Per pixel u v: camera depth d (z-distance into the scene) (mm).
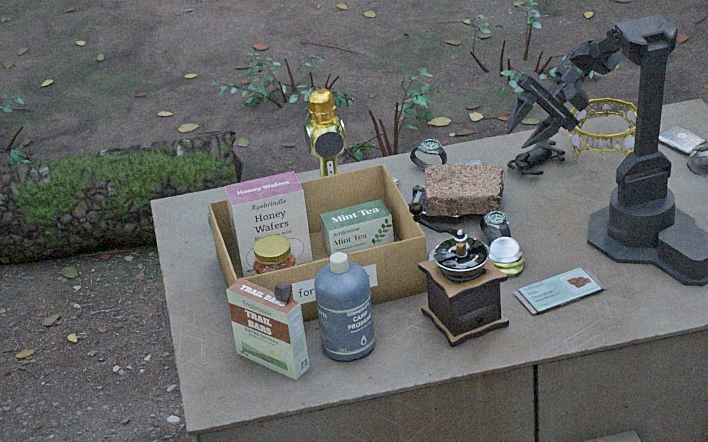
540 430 2608
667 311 2581
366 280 2480
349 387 2485
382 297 2665
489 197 2811
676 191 2891
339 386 2489
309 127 2836
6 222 4418
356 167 3069
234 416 2449
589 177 2960
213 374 2545
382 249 2604
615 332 2545
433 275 2537
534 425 2631
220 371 2550
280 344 2485
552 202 2897
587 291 2632
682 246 2647
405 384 2479
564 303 2616
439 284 2515
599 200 2888
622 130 3099
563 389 2563
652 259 2696
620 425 2644
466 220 2870
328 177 2809
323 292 2465
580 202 2888
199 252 2859
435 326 2602
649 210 2702
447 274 2516
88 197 4416
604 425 2635
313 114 2813
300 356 2501
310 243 2843
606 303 2614
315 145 2831
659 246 2681
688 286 2635
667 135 3035
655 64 2533
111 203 4417
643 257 2703
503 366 2496
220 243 2682
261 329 2498
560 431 2620
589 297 2633
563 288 2646
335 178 2815
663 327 2545
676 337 2550
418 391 2493
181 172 4433
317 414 2474
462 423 2557
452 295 2485
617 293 2636
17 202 4411
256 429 2464
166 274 2807
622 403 2613
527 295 2638
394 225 2844
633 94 5076
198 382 2530
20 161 5022
